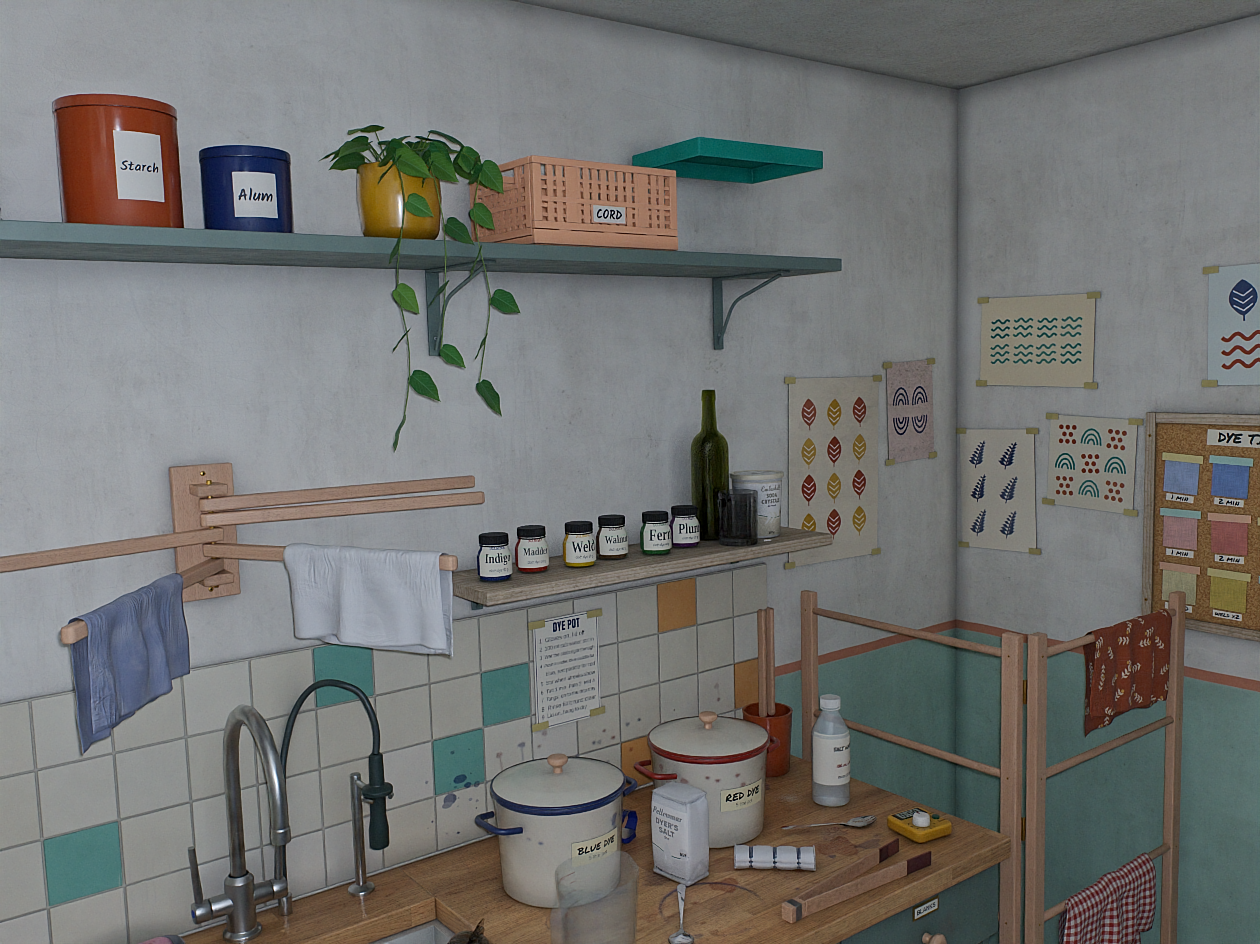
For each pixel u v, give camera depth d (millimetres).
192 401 1660
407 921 1769
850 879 1813
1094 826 2578
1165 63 2297
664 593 2232
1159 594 2391
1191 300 2296
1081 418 2513
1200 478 2299
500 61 1936
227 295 1681
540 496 2048
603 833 1760
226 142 1665
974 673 2811
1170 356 2341
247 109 1680
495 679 2004
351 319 1803
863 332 2553
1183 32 2256
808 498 2476
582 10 2006
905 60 2414
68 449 1563
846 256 2502
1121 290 2415
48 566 1557
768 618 2277
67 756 1580
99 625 1278
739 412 2336
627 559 2018
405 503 1756
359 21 1777
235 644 1724
